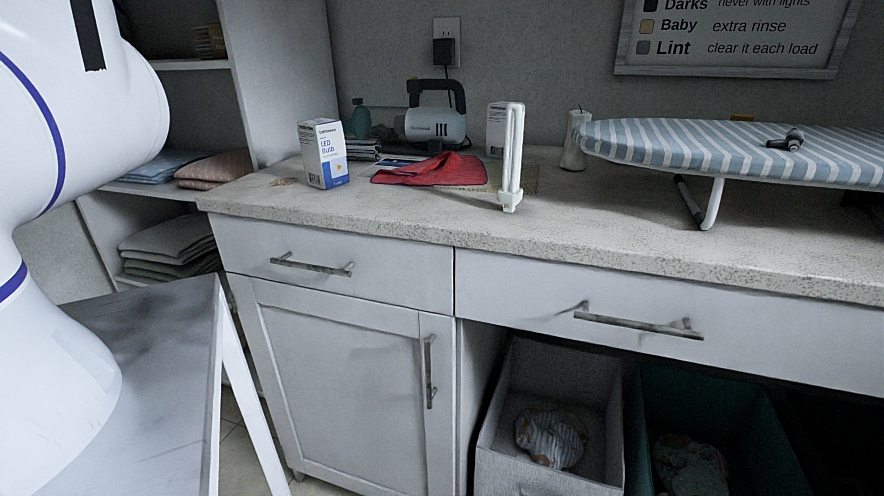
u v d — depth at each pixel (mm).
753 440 1030
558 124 1007
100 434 284
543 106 1000
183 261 1247
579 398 1251
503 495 941
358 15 1050
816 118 824
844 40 740
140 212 1418
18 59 272
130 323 401
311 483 1174
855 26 740
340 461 1013
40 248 1217
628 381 1259
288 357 884
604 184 744
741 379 1126
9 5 270
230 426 1357
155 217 1474
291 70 972
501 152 907
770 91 831
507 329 1327
